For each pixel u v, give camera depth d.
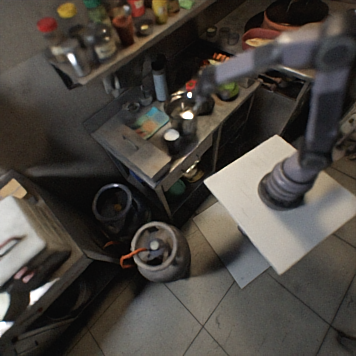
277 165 0.833
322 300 1.359
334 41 0.375
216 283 1.476
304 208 0.915
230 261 1.526
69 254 0.843
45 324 1.087
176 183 1.651
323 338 1.268
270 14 1.305
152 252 0.977
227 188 1.007
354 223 1.573
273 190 0.854
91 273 1.458
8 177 1.019
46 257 0.739
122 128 1.115
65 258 0.836
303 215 0.901
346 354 1.223
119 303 1.483
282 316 1.340
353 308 1.324
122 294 1.510
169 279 1.046
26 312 0.782
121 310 1.460
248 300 1.403
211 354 1.287
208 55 1.465
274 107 1.435
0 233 0.725
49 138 1.077
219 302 1.418
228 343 1.303
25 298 0.794
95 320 1.448
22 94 0.874
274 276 1.456
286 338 1.285
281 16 1.269
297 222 0.889
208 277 1.501
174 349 1.319
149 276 1.048
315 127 0.549
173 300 1.454
